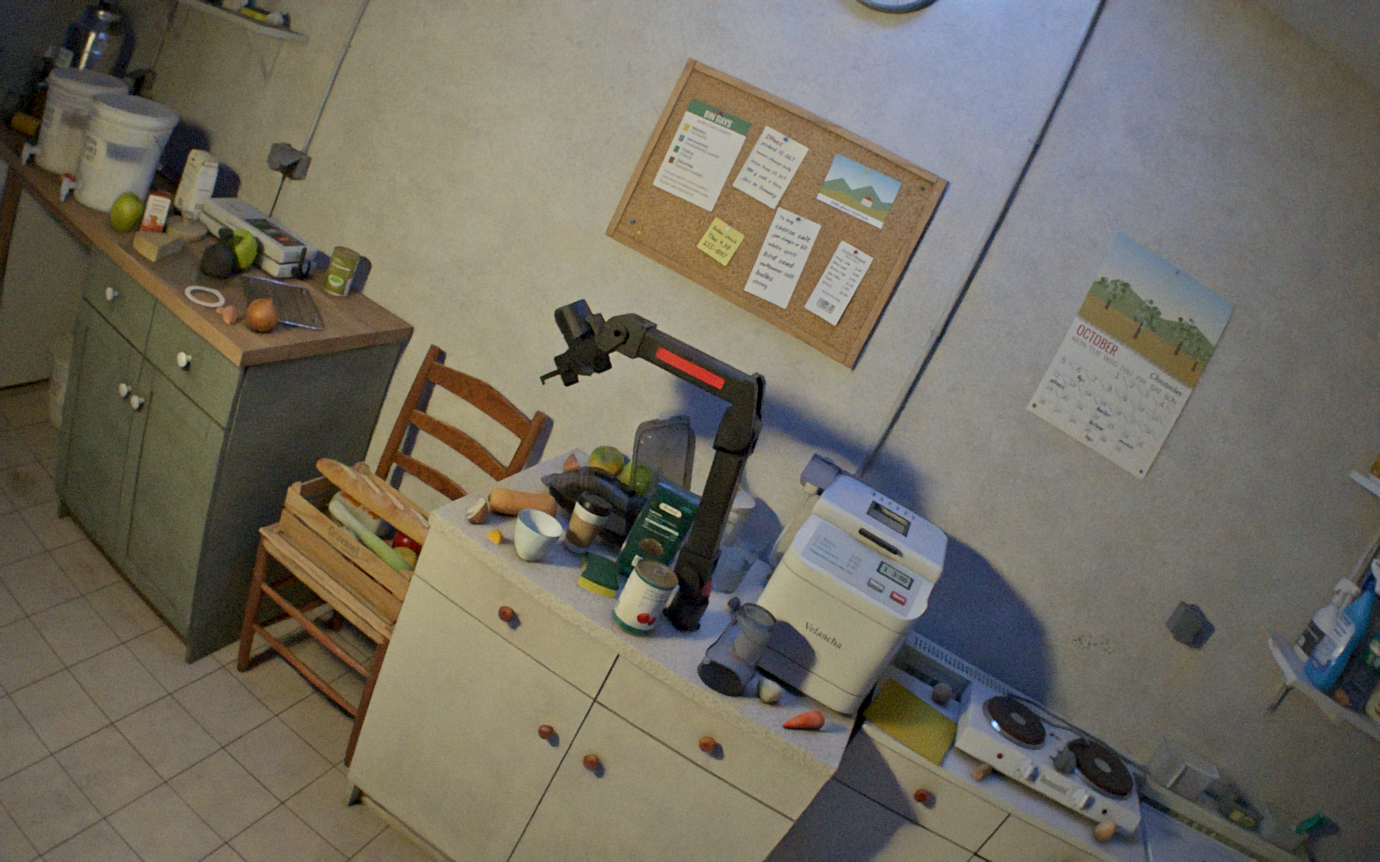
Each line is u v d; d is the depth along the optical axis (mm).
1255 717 1647
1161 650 1709
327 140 2182
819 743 1397
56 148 1850
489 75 2000
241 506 1846
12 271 2130
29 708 1450
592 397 2042
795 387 1888
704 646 1528
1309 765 1607
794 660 1494
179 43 2340
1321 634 1454
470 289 2102
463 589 1537
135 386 1769
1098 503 1717
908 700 1668
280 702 1971
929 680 1788
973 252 1725
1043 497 1754
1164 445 1652
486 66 1998
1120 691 1752
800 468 1913
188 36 2323
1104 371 1670
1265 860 1574
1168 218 1578
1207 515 1639
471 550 1498
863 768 1547
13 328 2233
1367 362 1463
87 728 1522
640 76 1884
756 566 1927
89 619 1804
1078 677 1780
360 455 2253
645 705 1456
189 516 1773
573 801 1543
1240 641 1643
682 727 1441
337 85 2148
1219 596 1650
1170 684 1711
